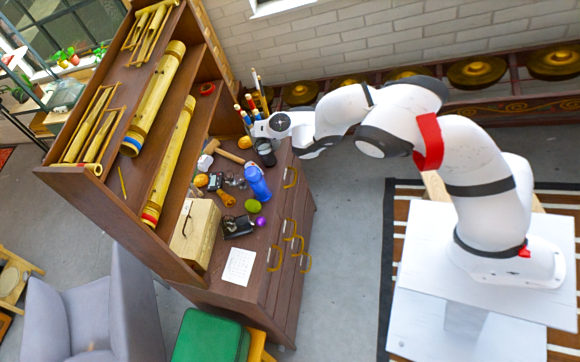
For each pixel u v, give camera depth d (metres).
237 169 1.702
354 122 0.915
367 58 1.969
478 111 1.578
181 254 1.459
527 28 1.580
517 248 0.935
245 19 2.064
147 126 1.240
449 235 1.127
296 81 2.121
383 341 1.631
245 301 1.331
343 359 1.675
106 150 1.009
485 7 1.571
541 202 1.612
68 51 2.957
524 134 1.797
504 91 1.841
